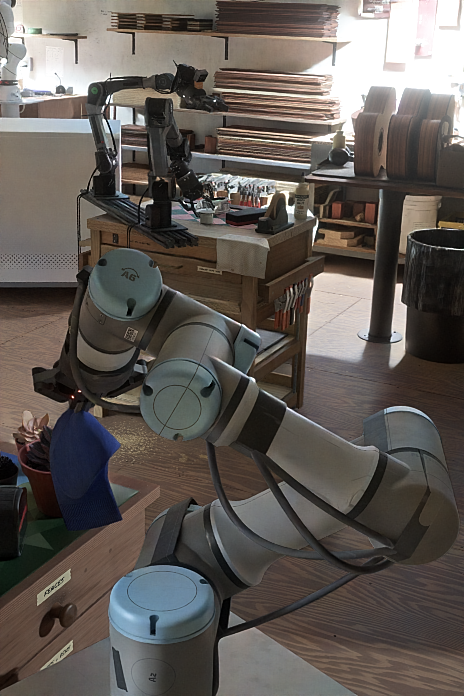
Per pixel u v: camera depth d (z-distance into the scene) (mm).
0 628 1109
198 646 788
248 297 3316
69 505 1150
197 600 794
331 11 6119
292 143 6364
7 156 4879
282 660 1043
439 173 4299
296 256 3633
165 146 3149
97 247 3553
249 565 886
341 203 6061
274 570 2790
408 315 4574
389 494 753
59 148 4893
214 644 878
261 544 776
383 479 755
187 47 6817
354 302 5405
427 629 2543
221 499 798
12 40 7494
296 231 3535
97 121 3680
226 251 3293
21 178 4924
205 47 6753
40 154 4893
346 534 2996
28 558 1173
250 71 6495
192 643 782
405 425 857
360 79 6306
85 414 1080
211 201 3484
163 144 3128
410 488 750
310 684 1007
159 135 3103
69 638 1251
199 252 3369
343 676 2352
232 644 1067
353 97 6363
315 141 5914
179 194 7197
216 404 727
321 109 6207
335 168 4712
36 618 1173
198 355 751
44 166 4915
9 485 1197
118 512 1149
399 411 888
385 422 874
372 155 4389
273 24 6195
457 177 4271
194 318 836
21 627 1147
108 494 1140
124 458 3452
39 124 5149
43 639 1196
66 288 5490
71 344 855
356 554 757
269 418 752
